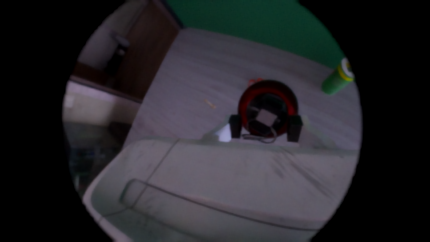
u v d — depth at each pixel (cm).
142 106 77.8
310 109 48.1
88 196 5.8
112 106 104.6
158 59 193.6
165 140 9.7
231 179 6.2
